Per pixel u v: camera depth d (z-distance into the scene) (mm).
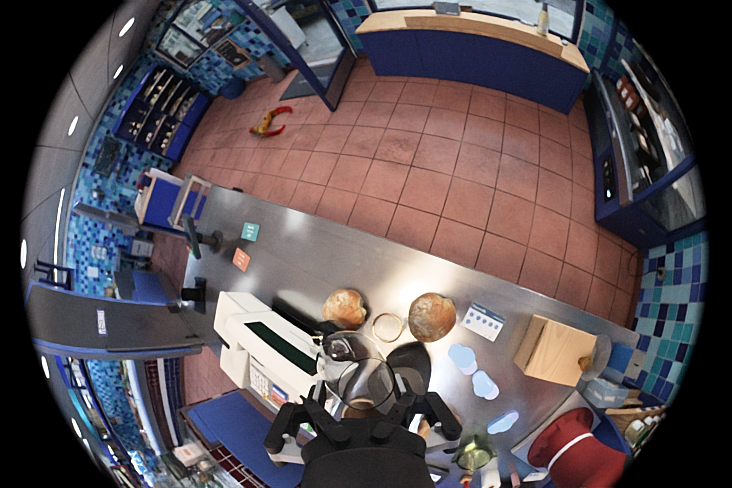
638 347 405
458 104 1359
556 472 119
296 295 549
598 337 248
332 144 1695
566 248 970
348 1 1019
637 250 621
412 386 289
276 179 1862
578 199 956
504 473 259
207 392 1917
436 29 915
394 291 463
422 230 1334
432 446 96
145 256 2987
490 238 1176
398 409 131
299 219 582
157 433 1404
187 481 1102
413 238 1347
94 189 1491
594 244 876
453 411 367
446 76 1381
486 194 1217
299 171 1771
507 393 332
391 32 1089
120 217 1304
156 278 2247
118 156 1929
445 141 1360
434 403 137
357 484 52
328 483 54
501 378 347
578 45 439
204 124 3060
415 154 1425
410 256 463
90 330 246
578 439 146
